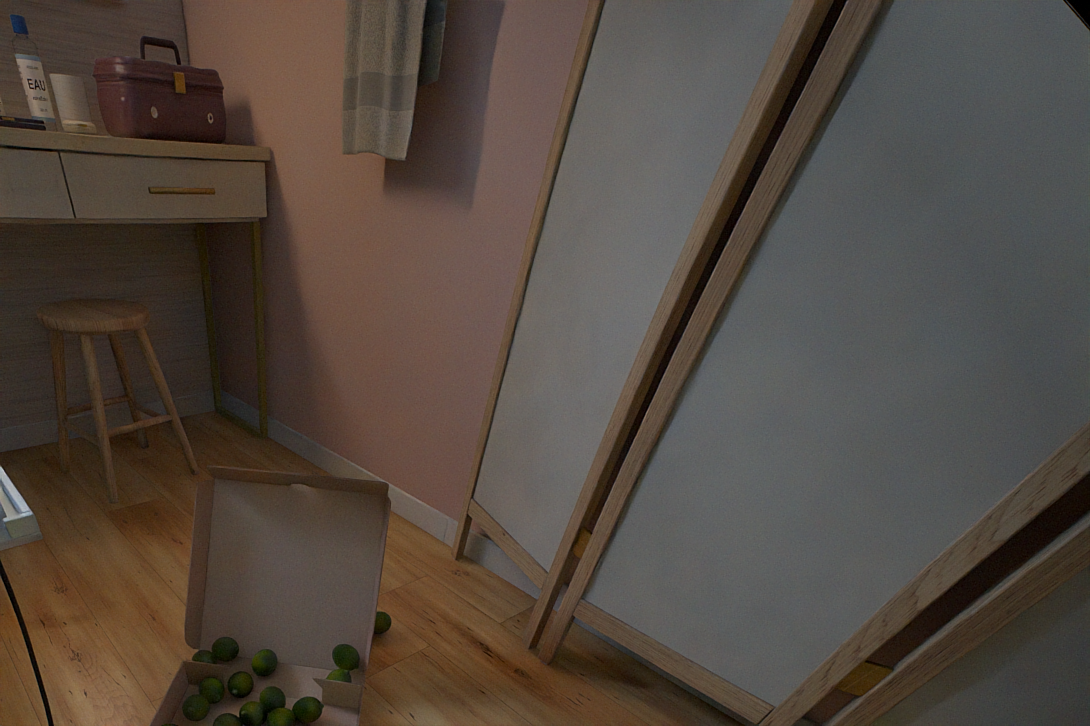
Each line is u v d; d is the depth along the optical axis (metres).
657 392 0.759
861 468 0.636
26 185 1.216
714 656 0.844
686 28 0.675
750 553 0.751
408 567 1.381
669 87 0.699
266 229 1.569
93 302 1.497
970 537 0.591
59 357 1.502
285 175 1.429
